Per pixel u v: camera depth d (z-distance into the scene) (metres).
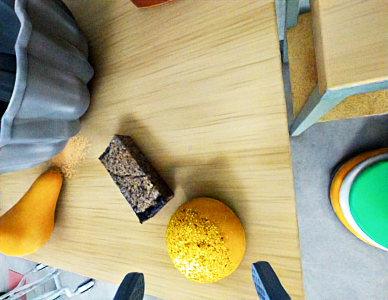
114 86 0.238
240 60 0.172
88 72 0.225
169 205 0.203
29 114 0.176
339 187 0.792
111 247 0.238
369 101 0.593
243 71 0.170
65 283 1.711
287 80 0.959
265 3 0.163
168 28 0.204
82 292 1.461
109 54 0.242
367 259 0.823
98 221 0.249
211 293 0.182
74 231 0.269
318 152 0.901
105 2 0.246
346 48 0.139
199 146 0.188
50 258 0.293
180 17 0.198
